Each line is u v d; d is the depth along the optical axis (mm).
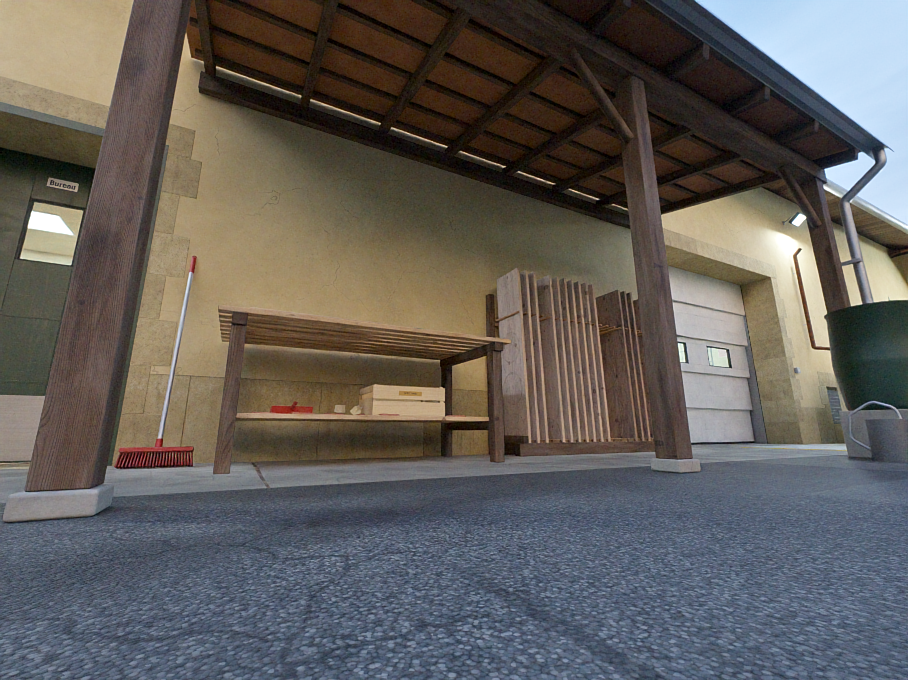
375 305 3377
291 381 2959
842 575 563
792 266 7042
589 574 568
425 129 3763
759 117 3133
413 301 3546
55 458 960
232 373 2020
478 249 3988
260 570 586
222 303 2856
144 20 1249
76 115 2684
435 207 3855
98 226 1090
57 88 2668
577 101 3152
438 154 3912
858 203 6970
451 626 417
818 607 461
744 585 527
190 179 2922
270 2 2493
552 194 4531
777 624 420
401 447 3233
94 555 658
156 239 2749
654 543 724
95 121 2726
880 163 3228
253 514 982
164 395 2596
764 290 6666
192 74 3080
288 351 2992
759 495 1261
